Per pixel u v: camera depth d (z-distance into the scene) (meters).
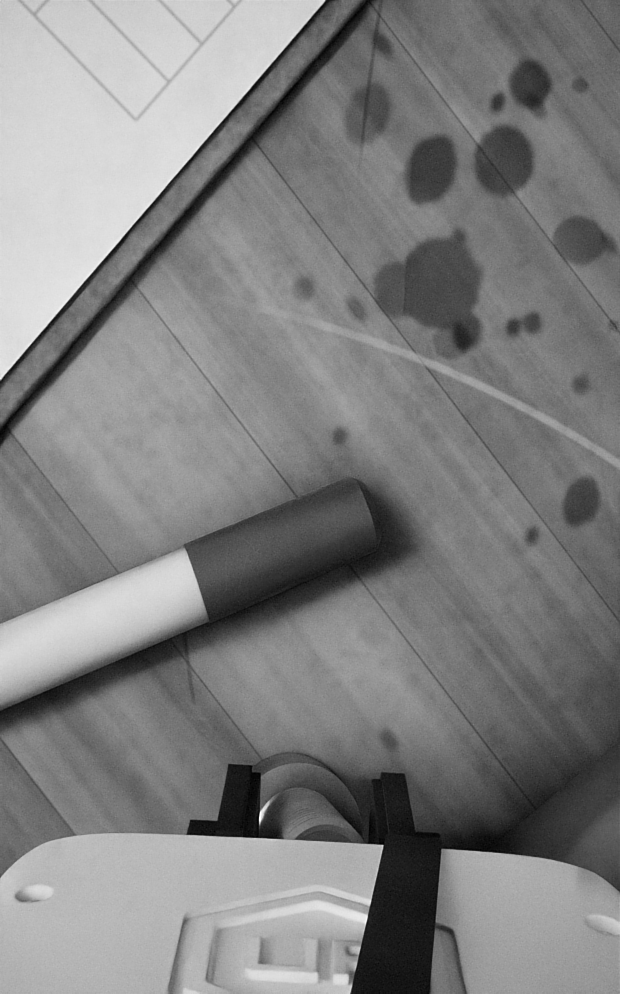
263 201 0.338
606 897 0.204
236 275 0.336
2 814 0.322
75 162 0.328
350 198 0.341
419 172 0.343
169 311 0.334
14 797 0.322
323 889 0.199
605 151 0.349
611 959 0.185
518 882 0.205
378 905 0.186
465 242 0.343
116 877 0.200
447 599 0.337
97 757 0.325
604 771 0.319
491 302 0.343
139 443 0.331
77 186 0.327
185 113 0.332
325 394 0.337
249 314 0.336
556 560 0.341
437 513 0.338
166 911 0.189
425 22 0.346
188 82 0.332
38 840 0.322
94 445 0.330
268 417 0.335
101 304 0.328
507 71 0.347
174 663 0.328
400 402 0.339
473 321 0.342
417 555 0.337
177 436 0.332
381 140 0.342
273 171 0.339
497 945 0.185
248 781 0.280
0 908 0.192
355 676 0.333
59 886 0.198
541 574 0.340
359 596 0.335
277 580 0.317
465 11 0.347
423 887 0.194
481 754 0.335
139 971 0.173
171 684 0.328
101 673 0.326
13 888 0.198
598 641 0.341
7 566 0.325
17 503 0.327
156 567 0.316
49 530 0.327
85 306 0.327
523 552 0.340
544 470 0.342
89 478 0.329
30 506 0.327
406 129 0.343
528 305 0.344
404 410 0.339
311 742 0.331
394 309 0.340
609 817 0.296
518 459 0.341
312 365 0.337
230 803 0.267
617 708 0.340
